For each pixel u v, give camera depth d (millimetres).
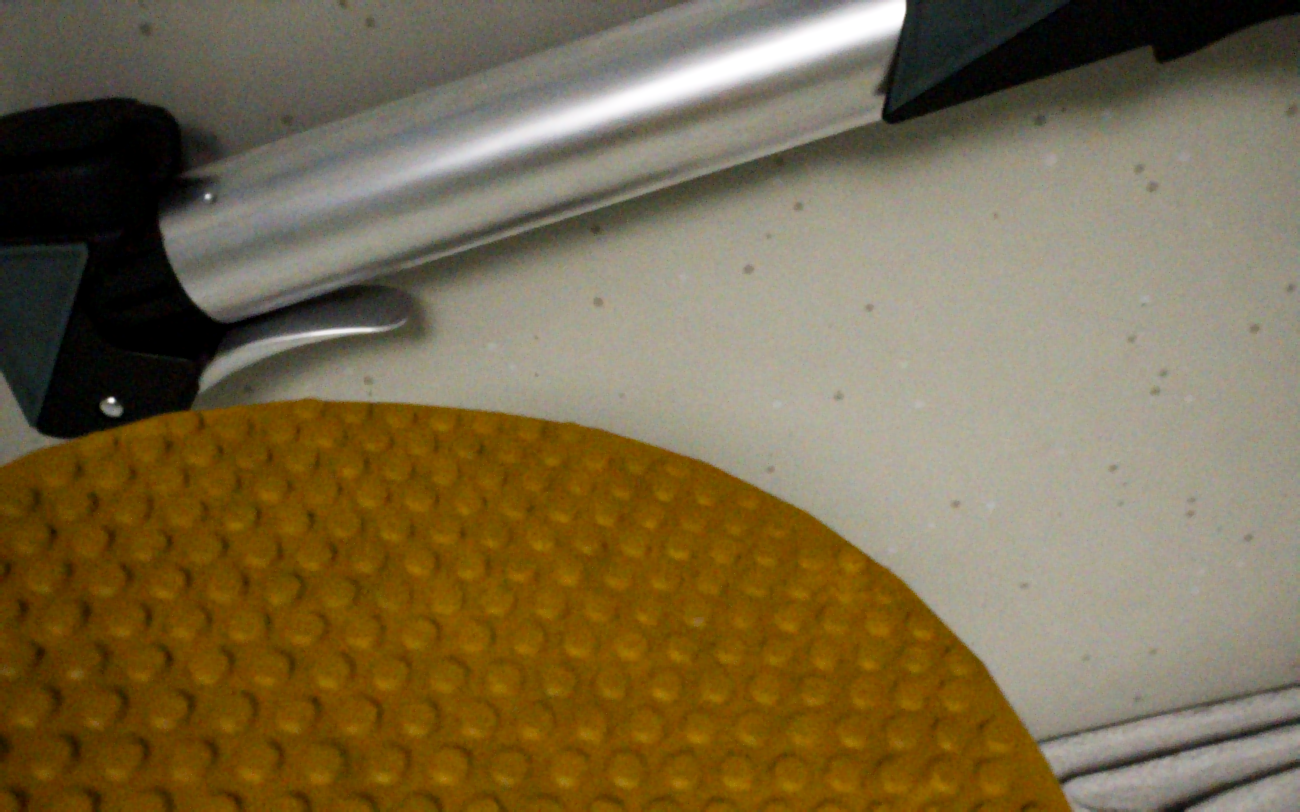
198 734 81
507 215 184
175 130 187
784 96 173
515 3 192
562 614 98
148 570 92
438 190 180
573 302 225
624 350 231
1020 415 244
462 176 179
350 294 209
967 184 213
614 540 108
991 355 235
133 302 192
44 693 80
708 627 101
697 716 91
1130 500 258
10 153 178
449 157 179
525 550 104
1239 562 270
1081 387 240
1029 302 228
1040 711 298
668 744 89
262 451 106
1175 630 282
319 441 110
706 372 235
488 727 86
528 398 237
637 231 216
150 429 107
